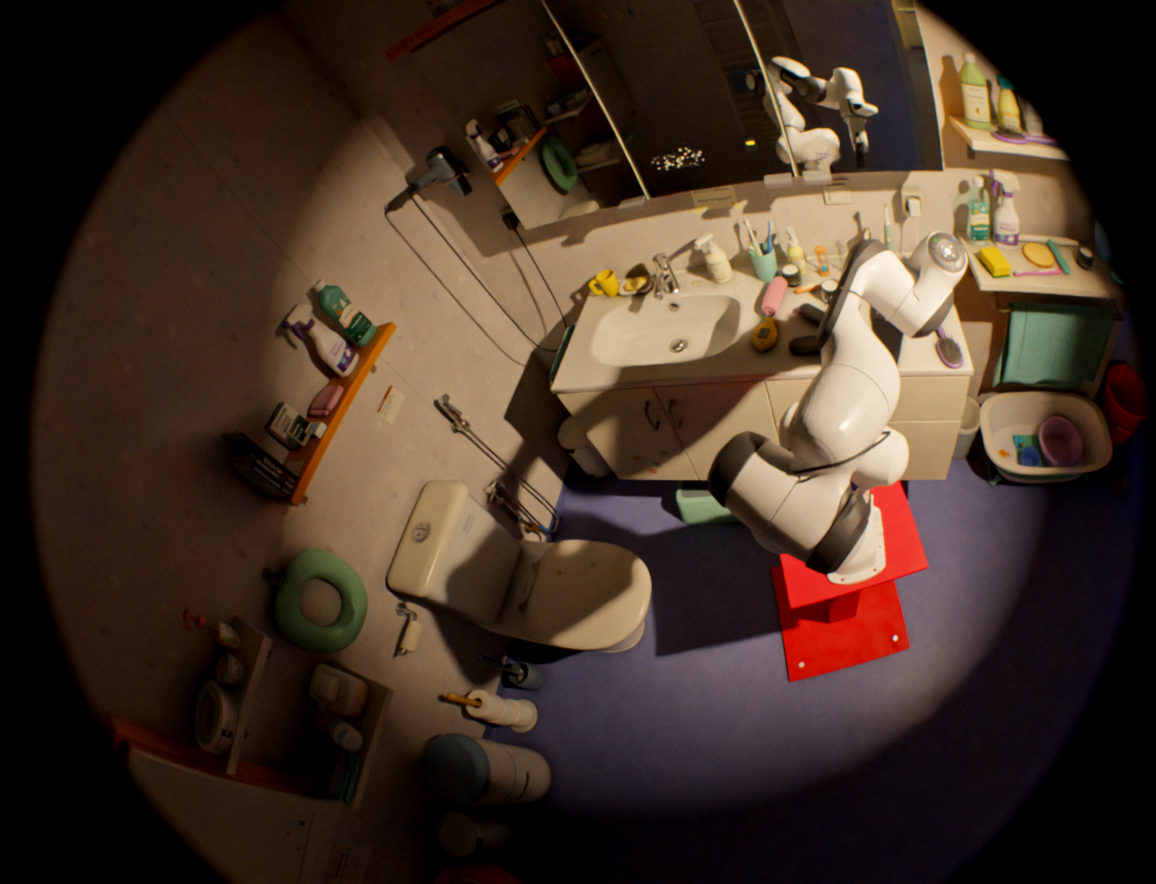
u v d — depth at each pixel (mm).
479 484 1903
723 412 1428
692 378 1339
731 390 1336
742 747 1483
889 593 1537
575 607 1574
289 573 1140
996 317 1272
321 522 1293
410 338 1593
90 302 645
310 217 1199
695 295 1529
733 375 1284
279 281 1141
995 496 1503
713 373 1316
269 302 1120
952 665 1286
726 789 1414
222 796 718
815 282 1341
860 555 964
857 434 506
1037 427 1474
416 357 1621
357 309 1281
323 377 1300
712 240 1475
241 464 1005
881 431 535
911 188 1045
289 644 1157
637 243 1569
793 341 1222
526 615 1636
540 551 1815
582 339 1628
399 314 1545
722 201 1337
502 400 2026
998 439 1555
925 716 1240
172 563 873
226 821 700
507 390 2054
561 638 1536
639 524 2181
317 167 1185
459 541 1539
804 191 1214
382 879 1240
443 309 1724
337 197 1273
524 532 2145
